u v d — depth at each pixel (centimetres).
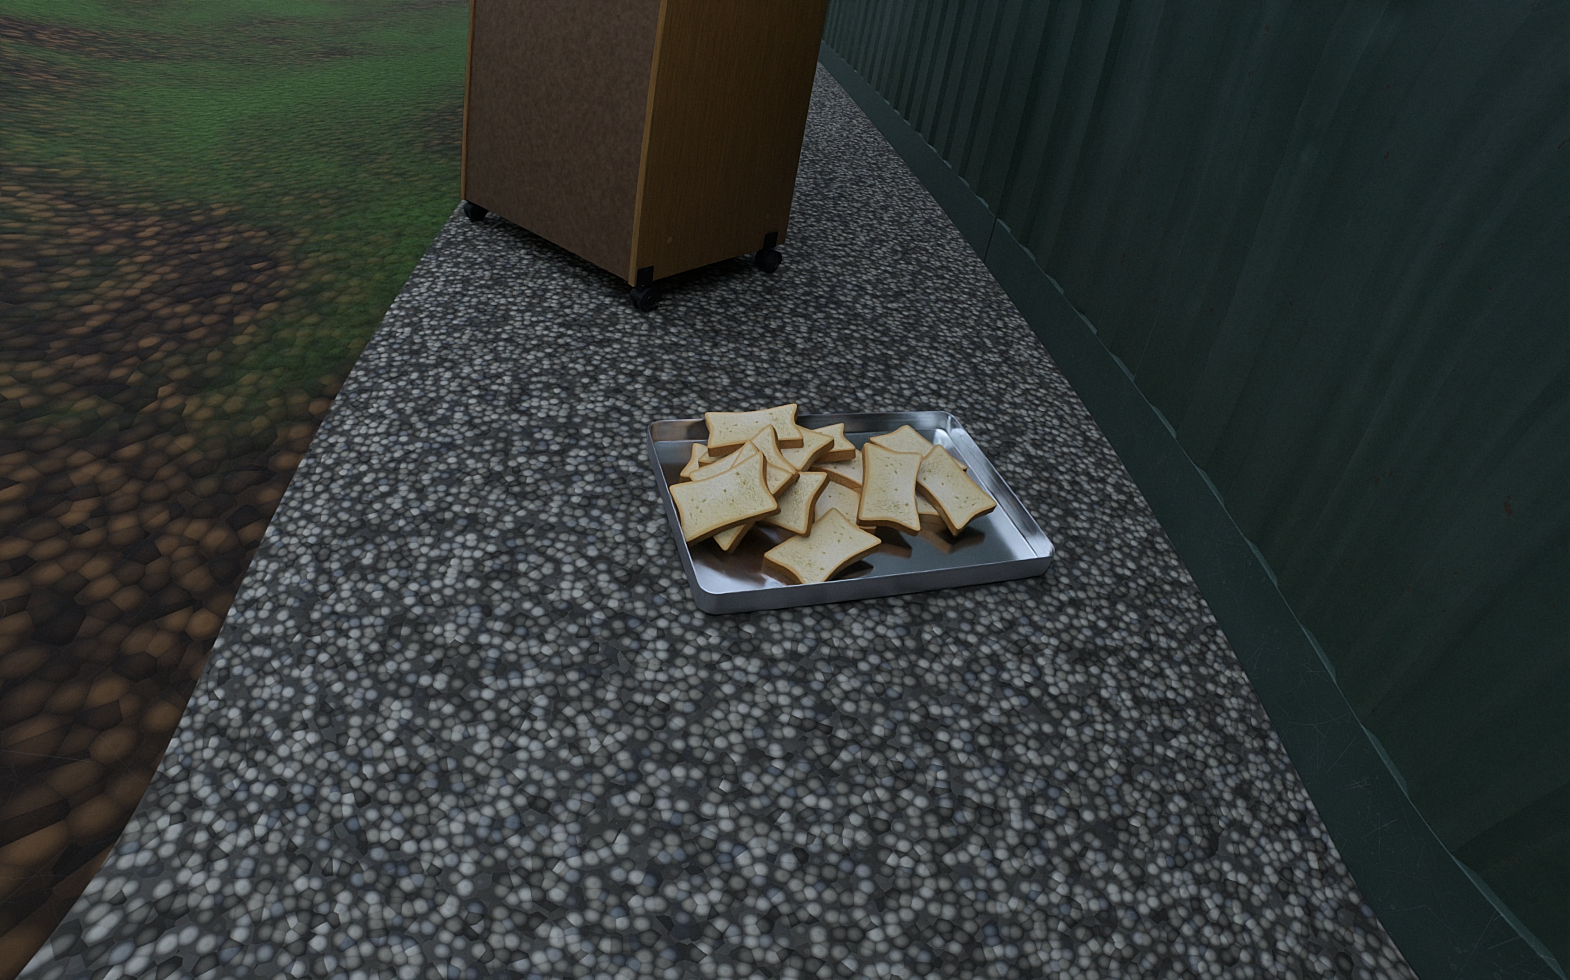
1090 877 73.7
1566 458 58.3
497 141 154.3
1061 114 157.4
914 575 99.9
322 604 85.0
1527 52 64.2
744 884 69.4
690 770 78.2
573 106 136.5
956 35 217.0
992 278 189.9
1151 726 90.4
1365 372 81.7
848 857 73.1
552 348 134.7
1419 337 72.6
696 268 167.3
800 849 73.1
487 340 134.0
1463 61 68.0
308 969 54.5
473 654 84.3
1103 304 143.9
